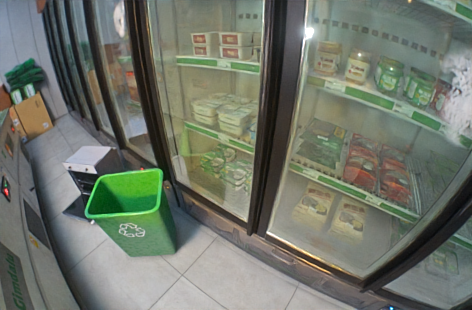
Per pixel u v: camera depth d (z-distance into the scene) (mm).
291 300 868
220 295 910
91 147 1425
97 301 796
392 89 395
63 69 1869
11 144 1147
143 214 766
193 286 948
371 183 573
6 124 1181
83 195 1417
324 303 827
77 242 1088
